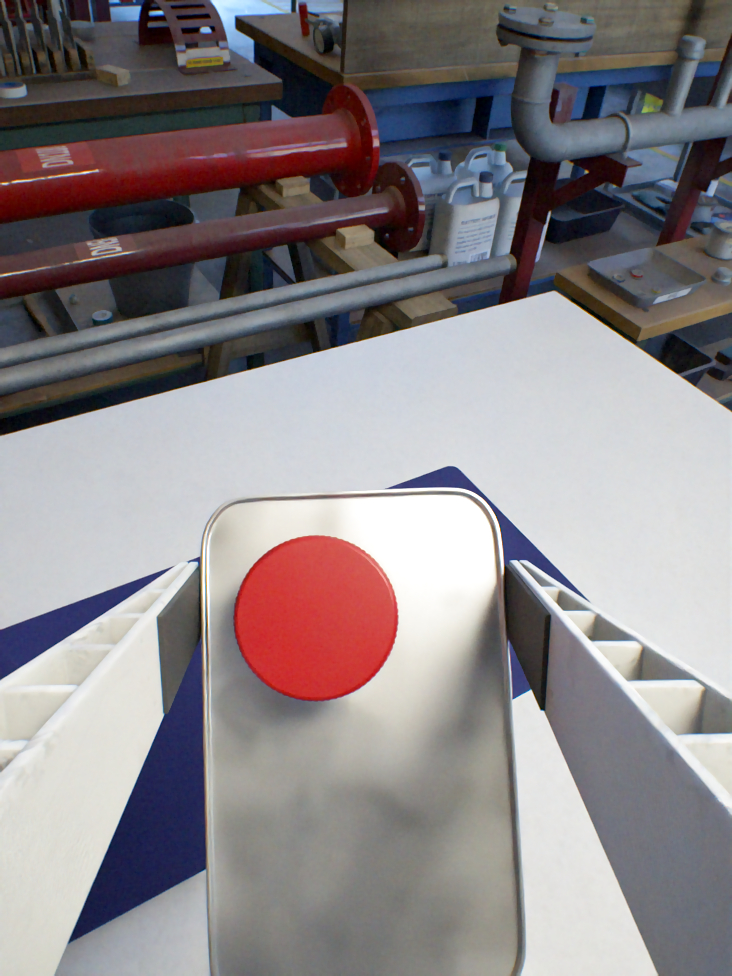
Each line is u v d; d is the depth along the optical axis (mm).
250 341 1819
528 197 1903
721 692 93
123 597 649
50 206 1270
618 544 747
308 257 1680
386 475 796
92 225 1939
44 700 95
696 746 81
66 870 86
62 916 85
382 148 1895
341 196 1870
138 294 1972
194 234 1189
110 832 102
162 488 755
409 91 1760
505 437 859
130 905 472
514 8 1368
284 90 2022
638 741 88
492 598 162
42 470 761
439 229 2281
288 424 846
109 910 469
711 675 639
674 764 78
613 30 1922
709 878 70
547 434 870
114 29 1775
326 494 161
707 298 1628
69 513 720
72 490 743
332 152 1483
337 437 836
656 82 2672
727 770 82
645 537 757
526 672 142
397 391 909
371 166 1491
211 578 159
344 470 796
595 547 741
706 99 2532
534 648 136
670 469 840
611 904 497
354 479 787
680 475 834
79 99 1380
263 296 1118
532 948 474
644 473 831
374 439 838
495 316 1061
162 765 541
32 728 96
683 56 1607
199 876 491
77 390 1804
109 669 103
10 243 2738
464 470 811
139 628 118
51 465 767
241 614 140
